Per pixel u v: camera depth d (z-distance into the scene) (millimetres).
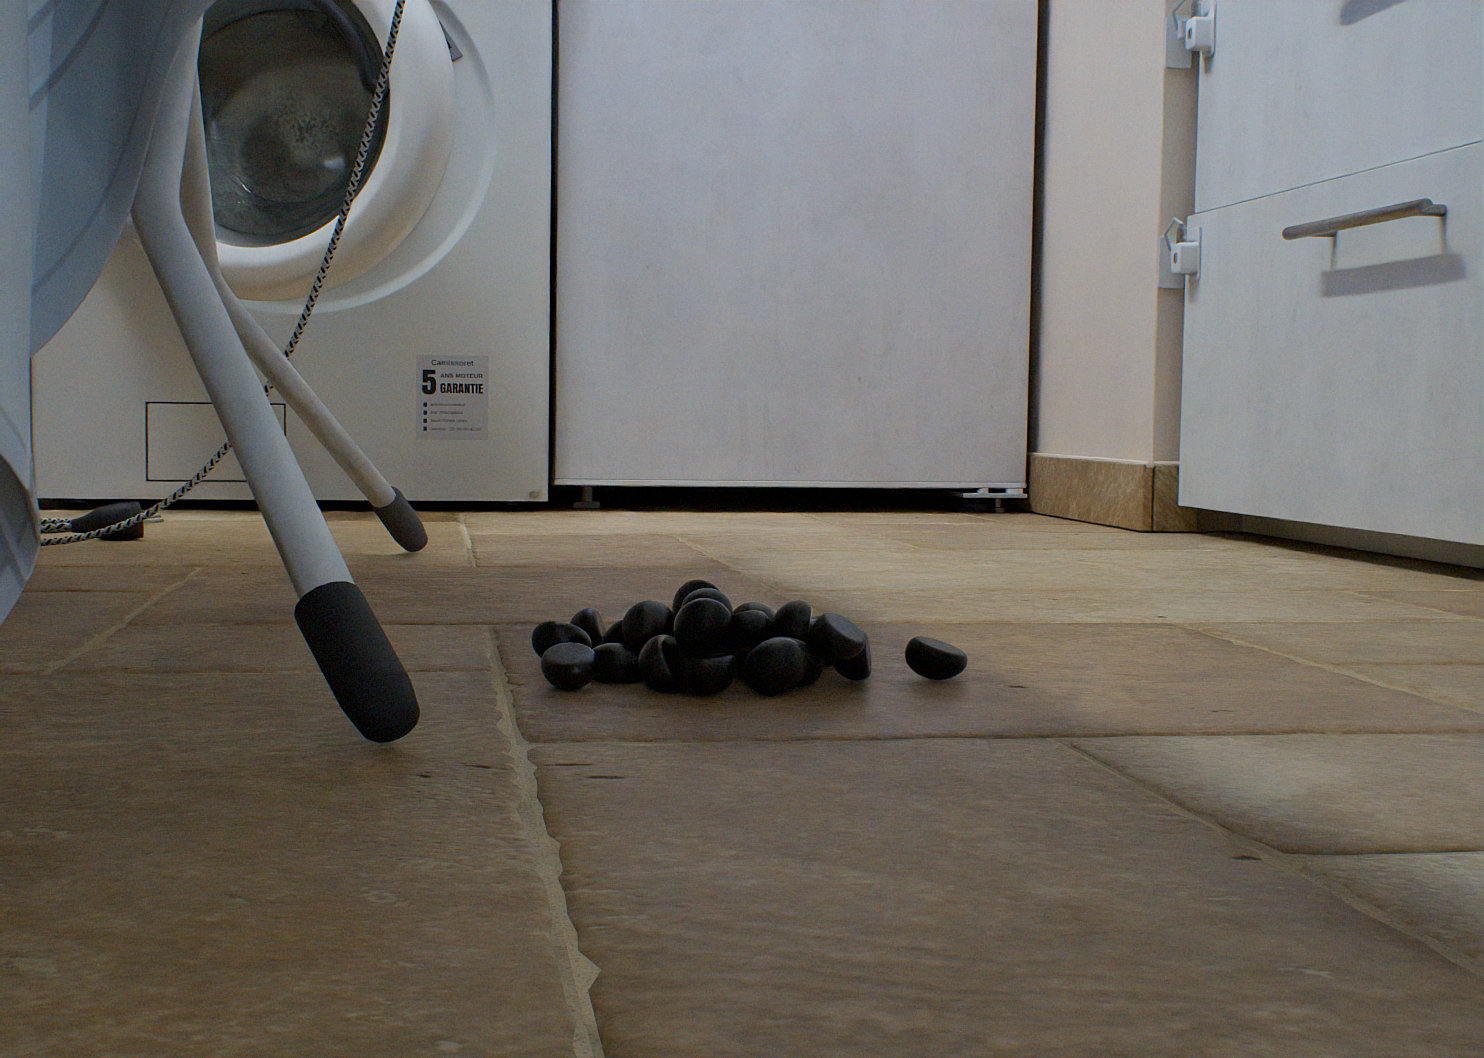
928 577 1519
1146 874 543
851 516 2390
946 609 1271
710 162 2412
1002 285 2485
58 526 1789
